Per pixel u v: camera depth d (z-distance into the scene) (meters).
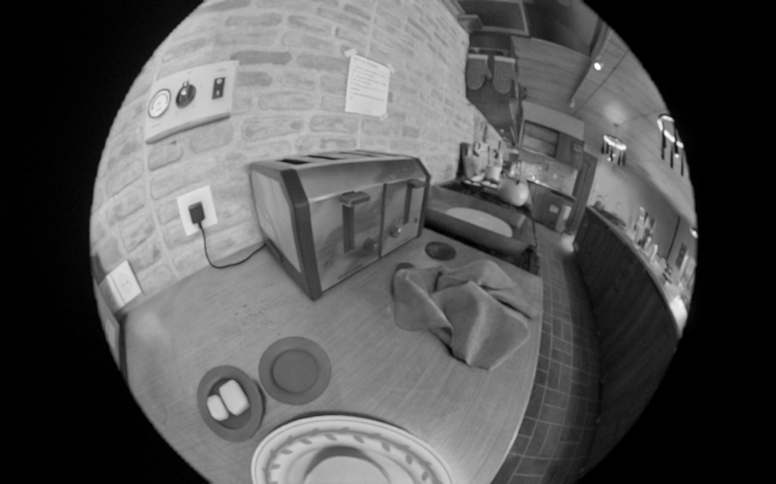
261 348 0.185
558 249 2.505
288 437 0.088
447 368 0.199
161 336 0.106
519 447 0.403
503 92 0.812
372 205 0.296
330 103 0.405
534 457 0.287
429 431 0.126
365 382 0.178
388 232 0.361
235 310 0.223
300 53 0.262
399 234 0.396
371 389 0.170
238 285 0.269
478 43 0.735
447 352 0.220
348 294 0.300
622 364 0.348
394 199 0.336
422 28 0.463
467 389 0.171
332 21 0.247
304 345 0.194
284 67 0.259
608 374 0.447
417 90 0.645
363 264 0.337
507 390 0.160
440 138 0.959
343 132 0.488
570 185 3.051
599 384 0.505
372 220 0.311
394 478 0.072
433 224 0.546
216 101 0.160
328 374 0.167
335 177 0.240
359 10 0.260
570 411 0.463
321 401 0.147
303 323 0.237
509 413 0.131
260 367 0.150
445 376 0.189
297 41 0.230
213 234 0.294
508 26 0.465
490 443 0.101
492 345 0.217
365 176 0.276
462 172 1.473
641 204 2.323
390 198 0.326
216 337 0.169
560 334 1.089
